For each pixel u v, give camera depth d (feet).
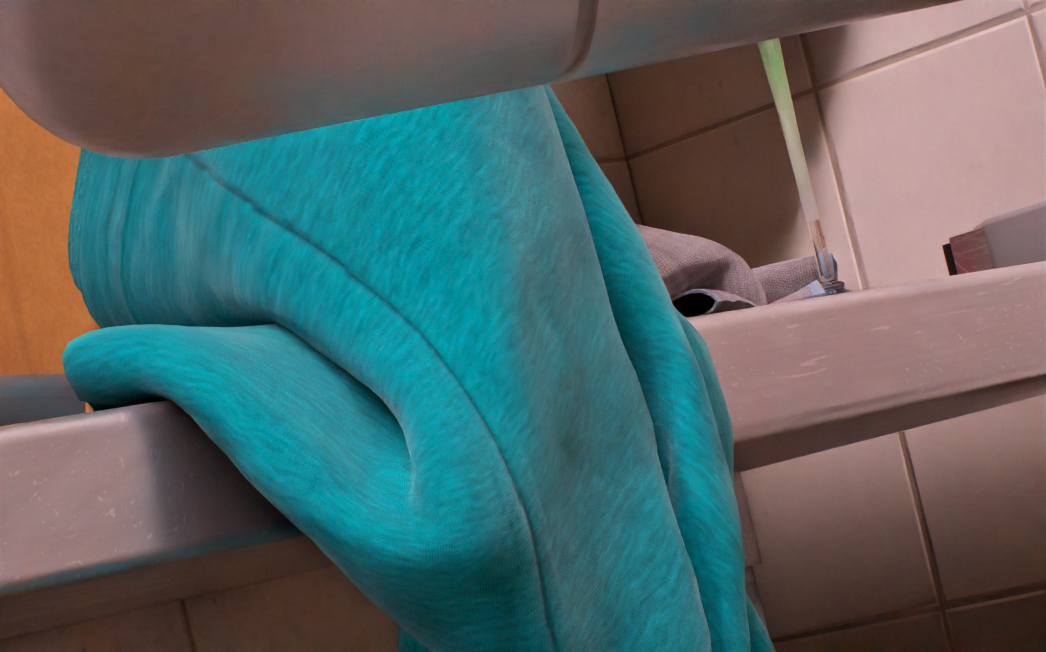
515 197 2.155
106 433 2.015
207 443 2.081
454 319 2.087
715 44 0.643
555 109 2.367
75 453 1.991
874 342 2.705
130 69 0.554
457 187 2.123
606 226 2.324
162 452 2.049
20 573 1.933
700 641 2.199
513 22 0.578
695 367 2.298
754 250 5.234
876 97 4.998
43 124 0.628
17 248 3.189
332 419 2.091
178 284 2.326
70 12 0.533
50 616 3.059
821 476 5.179
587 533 2.136
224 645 4.452
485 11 0.568
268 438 2.027
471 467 2.022
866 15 0.654
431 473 2.014
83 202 2.470
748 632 2.256
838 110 5.061
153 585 2.669
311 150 2.171
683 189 5.340
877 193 5.020
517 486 2.055
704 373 2.461
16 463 1.952
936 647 5.033
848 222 5.073
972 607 4.968
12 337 3.159
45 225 3.222
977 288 2.854
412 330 2.096
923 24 4.909
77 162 3.271
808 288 2.926
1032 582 4.871
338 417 2.099
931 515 5.011
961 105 4.871
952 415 4.381
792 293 2.952
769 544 5.284
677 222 5.360
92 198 2.443
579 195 2.282
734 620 2.246
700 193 5.312
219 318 2.300
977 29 4.829
